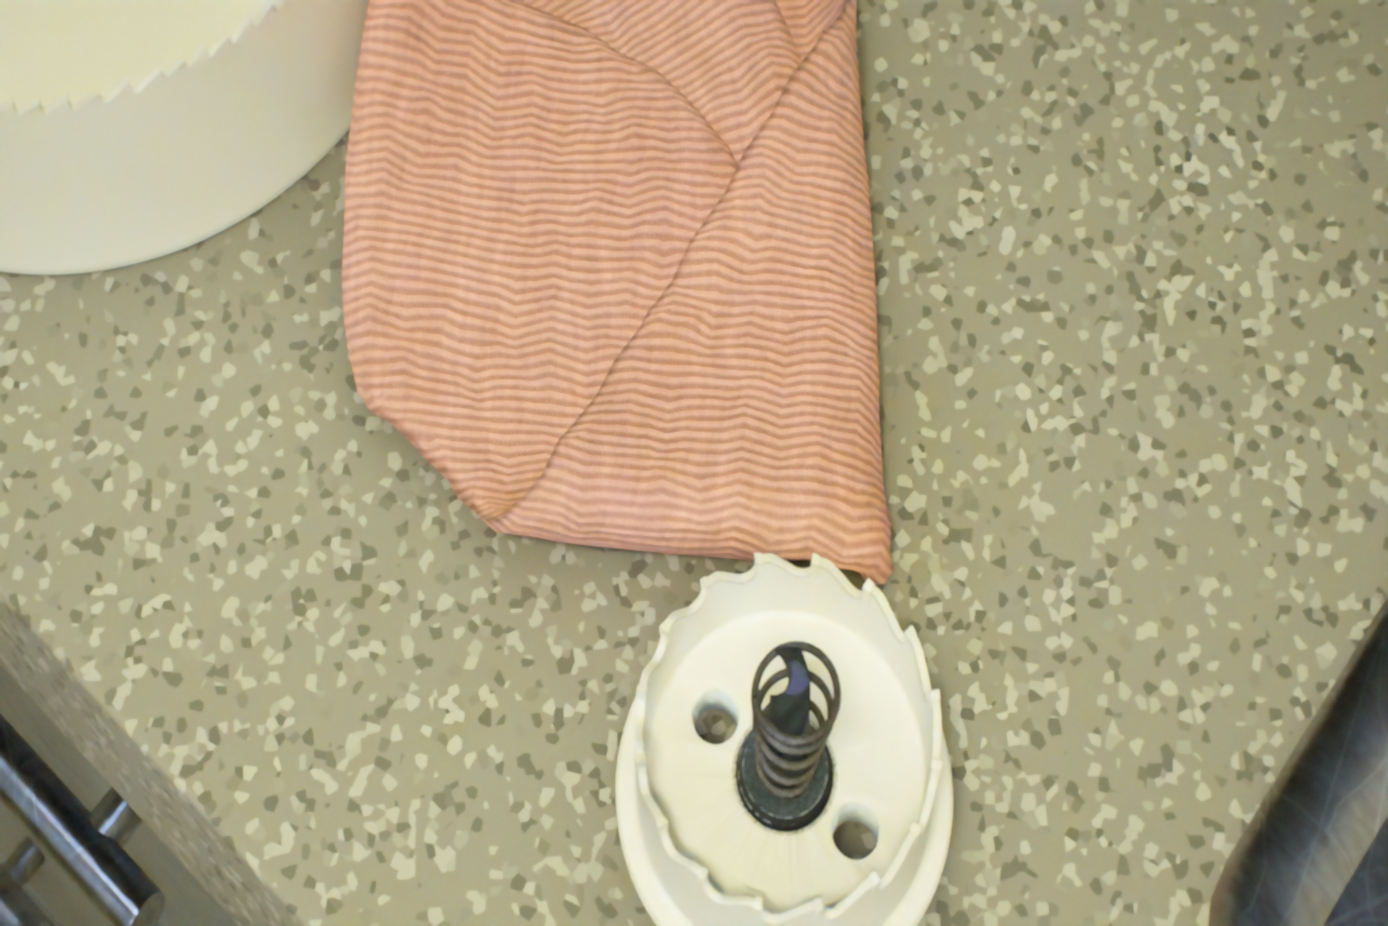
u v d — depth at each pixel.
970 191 0.468
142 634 0.435
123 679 0.432
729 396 0.433
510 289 0.452
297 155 0.468
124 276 0.466
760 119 0.459
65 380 0.457
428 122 0.458
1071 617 0.432
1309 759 0.416
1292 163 0.469
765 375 0.435
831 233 0.447
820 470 0.426
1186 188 0.467
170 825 0.448
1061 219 0.465
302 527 0.443
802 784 0.389
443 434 0.442
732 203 0.445
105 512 0.445
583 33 0.470
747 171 0.446
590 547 0.440
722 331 0.438
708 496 0.424
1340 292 0.457
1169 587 0.434
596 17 0.476
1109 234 0.464
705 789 0.393
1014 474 0.444
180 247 0.466
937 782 0.379
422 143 0.457
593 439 0.427
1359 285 0.458
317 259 0.466
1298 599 0.432
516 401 0.446
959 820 0.417
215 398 0.454
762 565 0.394
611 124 0.463
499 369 0.447
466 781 0.423
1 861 0.948
